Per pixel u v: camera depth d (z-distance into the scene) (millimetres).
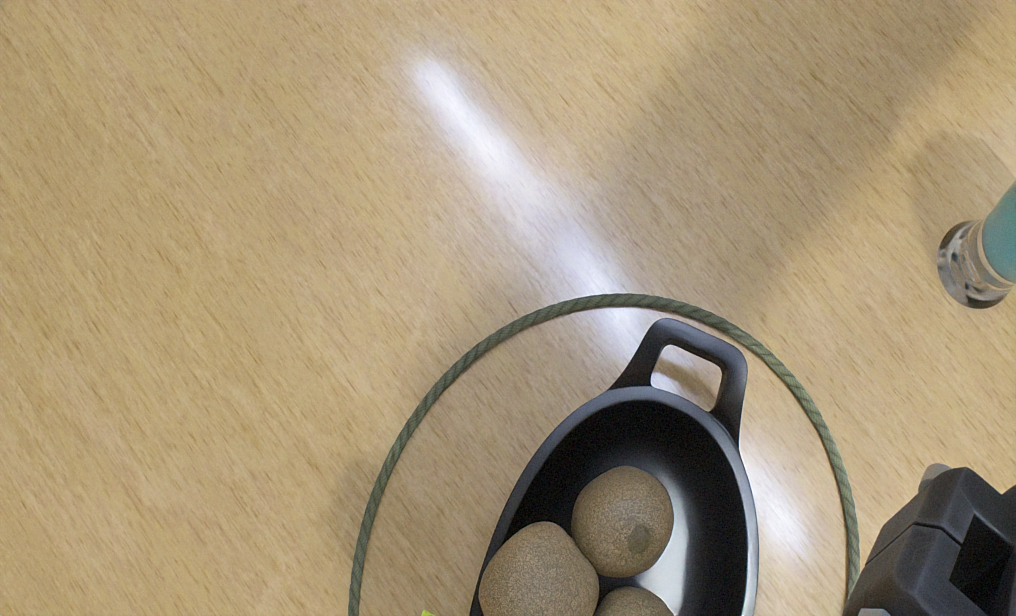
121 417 449
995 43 474
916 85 470
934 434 439
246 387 451
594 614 399
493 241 461
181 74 480
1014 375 443
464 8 483
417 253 461
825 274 454
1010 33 474
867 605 114
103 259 464
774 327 450
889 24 477
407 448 444
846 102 470
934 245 455
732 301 453
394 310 456
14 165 474
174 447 446
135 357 454
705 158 466
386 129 472
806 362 447
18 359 456
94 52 484
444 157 469
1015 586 105
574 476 432
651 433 432
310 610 431
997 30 475
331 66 479
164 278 461
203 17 486
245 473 443
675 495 432
